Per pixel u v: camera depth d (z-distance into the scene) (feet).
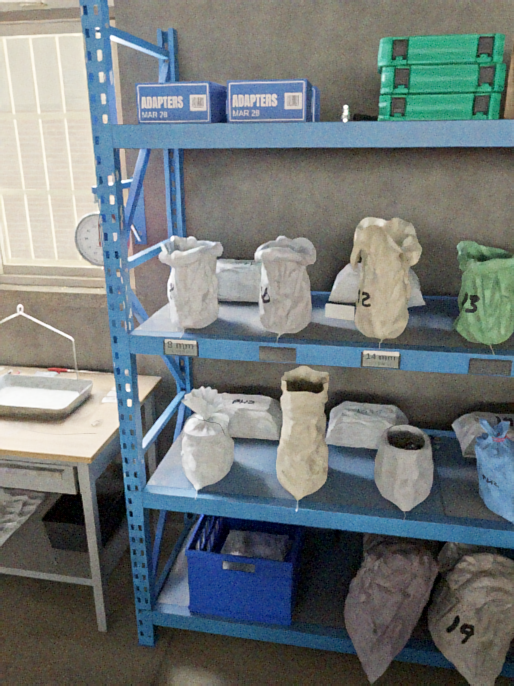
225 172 7.140
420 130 4.491
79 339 8.282
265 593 6.316
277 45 6.573
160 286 7.787
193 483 6.149
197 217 7.388
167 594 6.864
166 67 6.366
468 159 6.586
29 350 8.497
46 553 7.364
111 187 5.098
